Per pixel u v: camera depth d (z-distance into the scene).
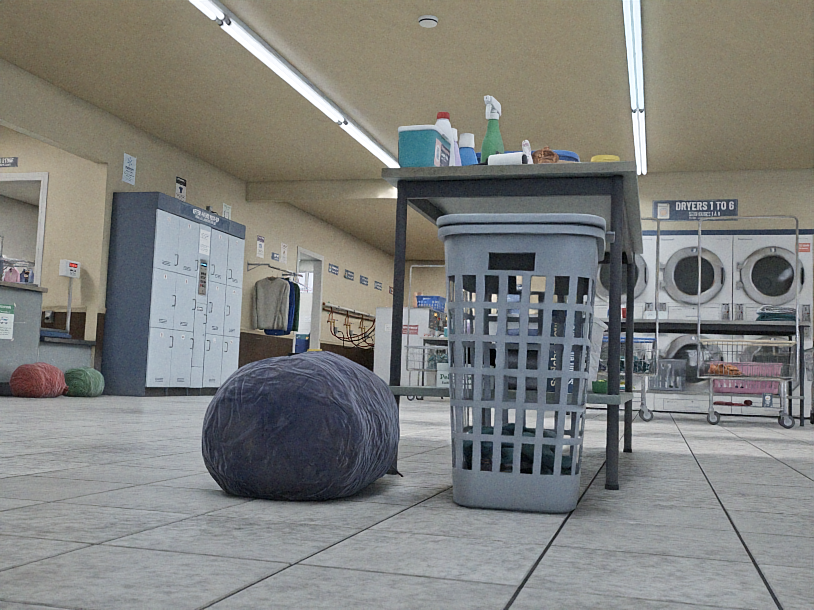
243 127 8.842
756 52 6.374
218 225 9.608
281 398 1.879
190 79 7.445
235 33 6.205
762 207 9.691
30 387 7.002
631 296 3.709
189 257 9.020
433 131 2.541
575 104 7.710
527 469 2.023
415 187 2.537
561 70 6.888
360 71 7.086
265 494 1.888
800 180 9.613
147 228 8.449
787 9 5.641
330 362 2.005
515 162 2.469
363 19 6.053
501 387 1.869
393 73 7.103
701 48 6.338
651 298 9.901
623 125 8.276
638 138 8.437
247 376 1.930
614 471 2.315
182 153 9.835
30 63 7.207
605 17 5.867
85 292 8.434
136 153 8.969
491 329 3.291
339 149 9.555
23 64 7.238
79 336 8.407
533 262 2.288
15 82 7.275
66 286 8.496
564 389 1.846
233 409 1.909
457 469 1.901
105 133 8.463
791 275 10.184
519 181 2.458
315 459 1.854
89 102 8.208
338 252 14.692
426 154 2.537
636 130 8.118
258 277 11.754
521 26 6.068
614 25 5.992
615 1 5.618
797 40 6.130
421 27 6.152
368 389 2.051
